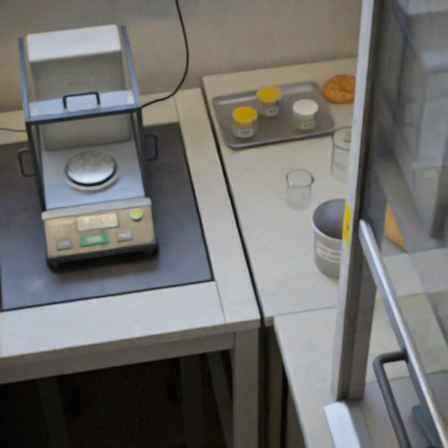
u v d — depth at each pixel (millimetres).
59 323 2024
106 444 2892
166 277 2099
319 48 2564
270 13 2470
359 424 1833
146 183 2103
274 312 2033
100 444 2893
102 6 2379
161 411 2963
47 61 2075
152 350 2069
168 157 2340
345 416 1843
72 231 2097
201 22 2454
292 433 2218
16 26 2376
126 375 3049
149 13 2413
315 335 1993
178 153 2348
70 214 2105
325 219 2096
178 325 2015
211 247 2152
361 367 1811
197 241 2164
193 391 2384
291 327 2007
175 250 2148
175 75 2545
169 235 2177
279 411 2251
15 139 2389
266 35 2511
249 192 2260
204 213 2219
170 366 2914
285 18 2487
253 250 2145
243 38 2505
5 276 2108
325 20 2511
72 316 2035
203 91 2592
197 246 2155
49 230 2095
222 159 2360
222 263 2122
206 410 2963
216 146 2590
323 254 2054
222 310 2041
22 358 1985
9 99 2509
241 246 2155
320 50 2569
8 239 2177
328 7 2487
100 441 2899
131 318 2029
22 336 2003
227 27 2476
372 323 1733
